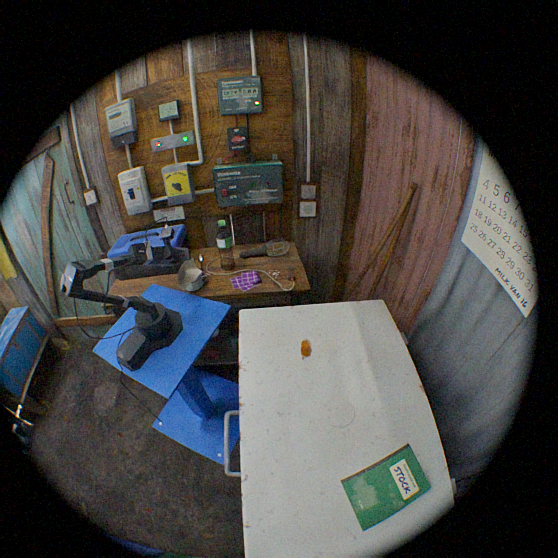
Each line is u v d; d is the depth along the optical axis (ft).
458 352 1.831
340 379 2.181
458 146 1.302
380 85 2.041
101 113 2.330
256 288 3.477
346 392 2.078
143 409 4.794
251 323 2.745
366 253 4.071
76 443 3.939
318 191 3.741
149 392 5.117
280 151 3.243
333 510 1.321
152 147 2.930
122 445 4.111
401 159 2.381
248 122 2.859
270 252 4.098
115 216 3.799
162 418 4.624
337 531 1.178
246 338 2.598
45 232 3.610
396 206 2.753
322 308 2.855
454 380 1.893
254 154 3.265
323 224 4.261
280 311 2.854
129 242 3.609
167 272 3.809
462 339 1.811
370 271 4.011
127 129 2.547
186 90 2.391
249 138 3.044
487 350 1.410
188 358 2.584
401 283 2.981
